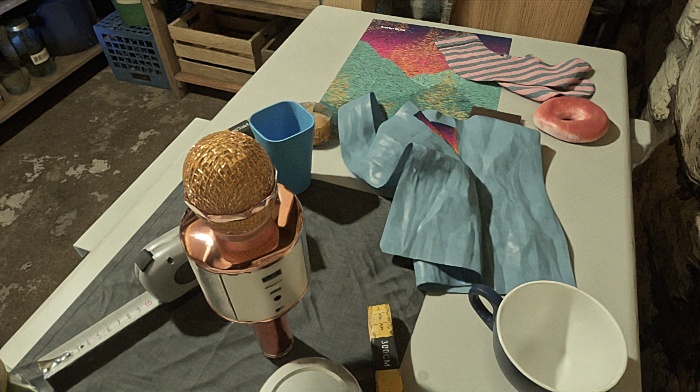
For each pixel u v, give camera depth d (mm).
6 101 1977
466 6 1038
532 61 761
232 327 458
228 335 453
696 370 628
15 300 1477
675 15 1080
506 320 421
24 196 1788
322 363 303
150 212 565
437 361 433
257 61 1952
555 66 762
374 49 816
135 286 493
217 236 303
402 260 510
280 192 329
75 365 435
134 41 2589
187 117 2109
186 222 312
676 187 839
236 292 303
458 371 426
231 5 1734
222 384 421
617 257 508
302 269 331
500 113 674
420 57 795
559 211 555
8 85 2060
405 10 1976
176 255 433
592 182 586
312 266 506
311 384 296
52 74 2115
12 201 1771
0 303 1470
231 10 2165
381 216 553
